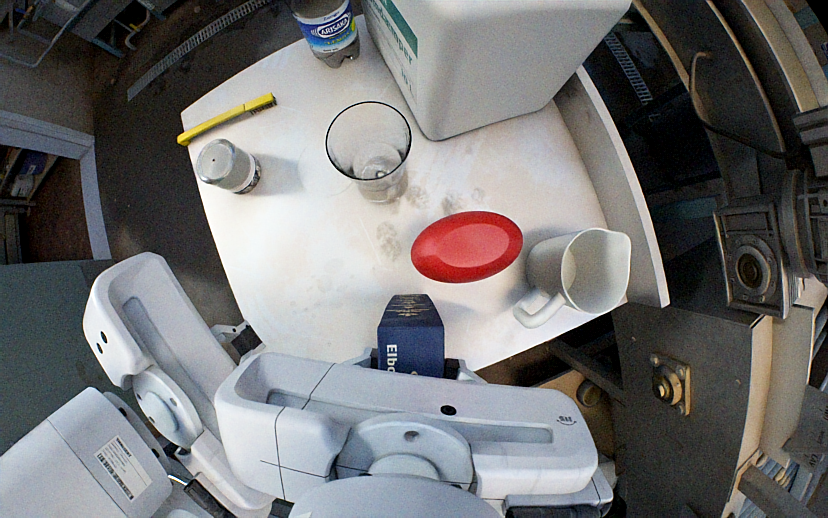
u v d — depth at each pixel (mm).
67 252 1505
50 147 1088
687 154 850
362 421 138
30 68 682
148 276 181
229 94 391
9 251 1296
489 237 213
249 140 398
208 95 394
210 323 1423
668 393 427
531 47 180
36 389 696
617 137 273
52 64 868
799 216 100
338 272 411
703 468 343
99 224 1434
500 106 296
